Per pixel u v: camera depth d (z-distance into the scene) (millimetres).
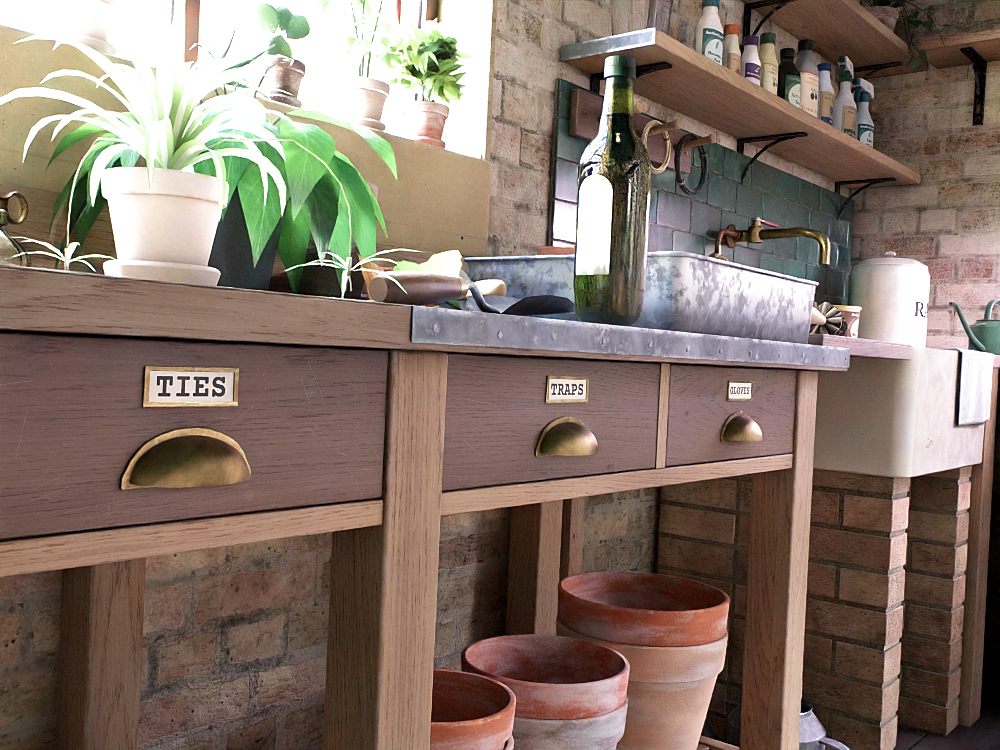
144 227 786
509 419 980
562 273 1329
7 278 562
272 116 1425
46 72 1174
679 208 2314
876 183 2996
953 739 2345
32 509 619
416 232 1661
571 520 1920
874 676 1996
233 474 702
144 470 665
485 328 881
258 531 752
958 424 2178
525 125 1891
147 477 663
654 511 2318
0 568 606
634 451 1162
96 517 652
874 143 3131
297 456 778
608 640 1427
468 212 1759
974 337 2657
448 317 843
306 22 1539
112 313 611
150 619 1320
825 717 2058
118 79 764
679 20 2307
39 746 1215
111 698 1178
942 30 3012
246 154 841
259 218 1021
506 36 1832
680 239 2324
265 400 752
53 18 1248
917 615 2394
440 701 1187
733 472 1363
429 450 886
